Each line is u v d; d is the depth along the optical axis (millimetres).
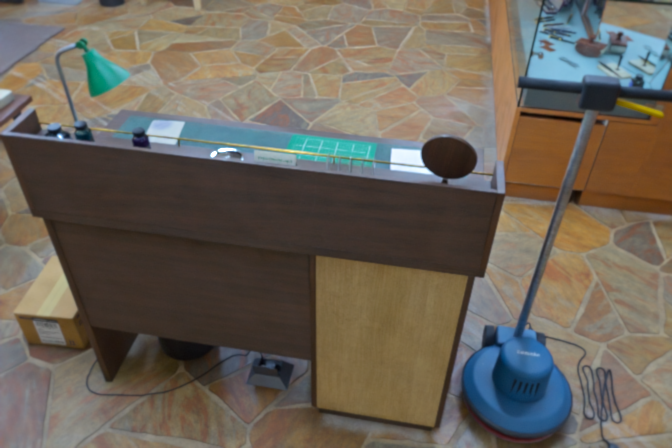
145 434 1944
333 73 3974
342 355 1763
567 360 2201
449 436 1957
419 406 1858
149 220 1533
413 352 1697
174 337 1858
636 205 2868
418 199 1341
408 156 1797
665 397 2087
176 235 1551
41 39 4284
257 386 2090
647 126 2585
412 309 1586
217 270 1626
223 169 1384
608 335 2297
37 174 1500
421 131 3427
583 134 1568
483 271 1443
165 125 1919
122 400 2037
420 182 1316
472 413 2003
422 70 4039
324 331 1708
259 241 1512
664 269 2585
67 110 3533
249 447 1916
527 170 2828
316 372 1840
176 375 2119
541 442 1947
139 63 4034
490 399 1943
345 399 1904
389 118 3533
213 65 4032
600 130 2635
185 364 2156
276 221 1458
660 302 2438
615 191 2817
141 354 2186
